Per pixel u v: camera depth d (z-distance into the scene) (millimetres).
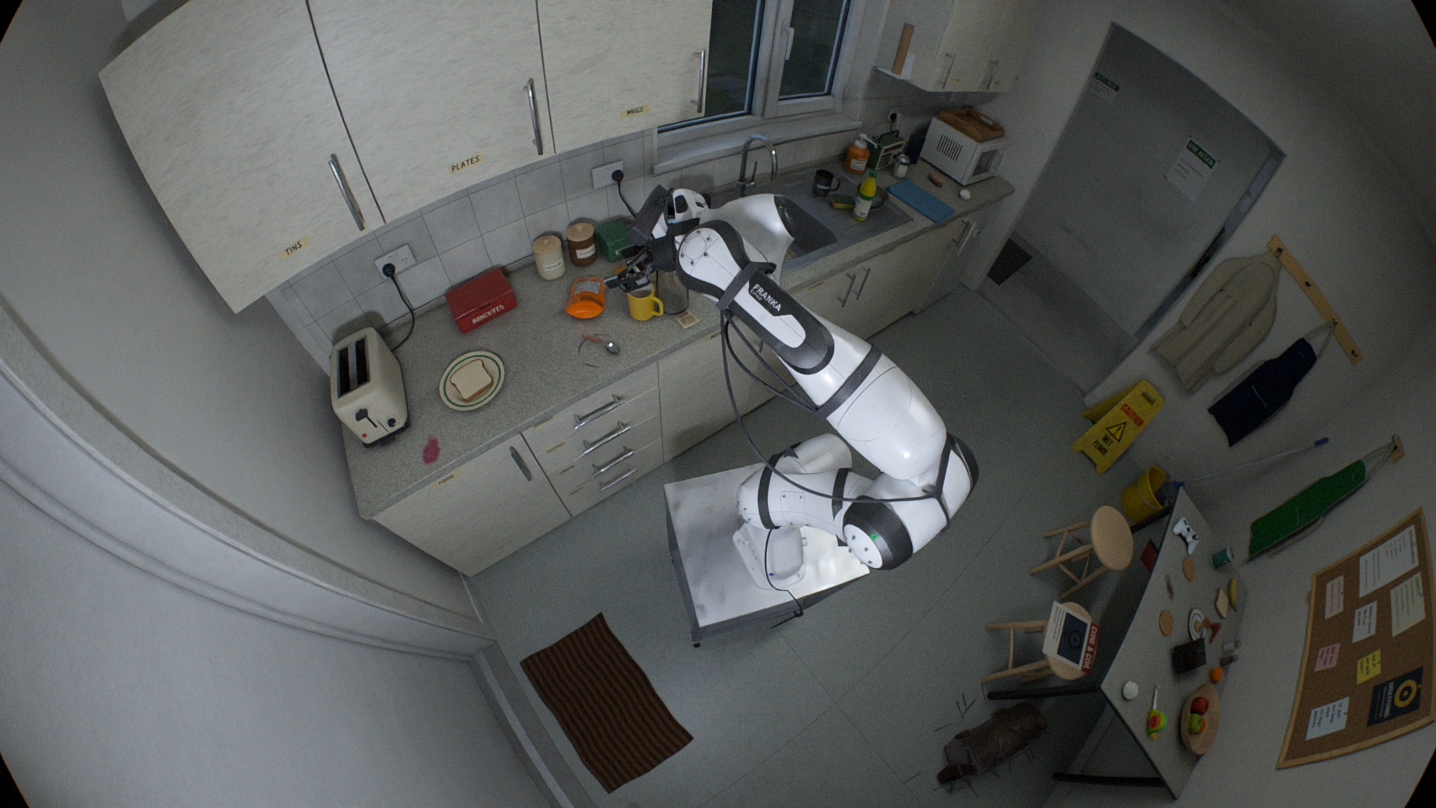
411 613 977
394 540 1156
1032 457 2219
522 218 1300
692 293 1404
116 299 268
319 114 517
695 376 1544
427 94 640
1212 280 1383
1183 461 1922
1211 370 1570
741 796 1302
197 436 440
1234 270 1245
